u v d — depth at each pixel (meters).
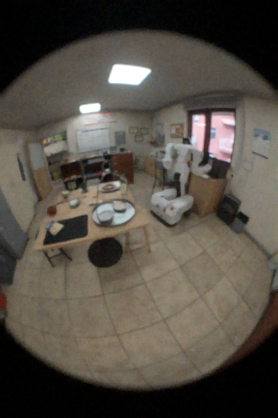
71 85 0.621
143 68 0.527
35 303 0.418
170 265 1.065
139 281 0.923
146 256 1.181
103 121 2.703
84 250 1.209
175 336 0.396
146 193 2.525
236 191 1.418
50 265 0.922
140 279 0.942
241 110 0.589
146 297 0.776
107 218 0.645
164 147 3.181
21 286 0.479
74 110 1.812
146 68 0.531
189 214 1.752
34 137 1.703
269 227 0.793
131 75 0.716
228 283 0.725
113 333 0.440
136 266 1.072
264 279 0.493
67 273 0.899
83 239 0.508
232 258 0.985
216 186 1.451
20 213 1.168
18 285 0.458
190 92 1.119
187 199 1.542
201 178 1.483
